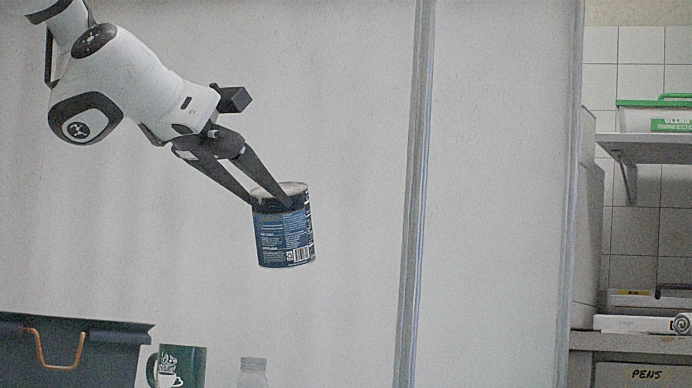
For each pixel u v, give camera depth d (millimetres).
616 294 2760
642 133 2554
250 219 2406
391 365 2278
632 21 2925
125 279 2487
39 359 1197
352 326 2311
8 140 2631
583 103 2942
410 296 1483
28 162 2603
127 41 1720
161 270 2463
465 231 2261
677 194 2841
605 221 2891
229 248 2418
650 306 2671
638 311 2738
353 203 2340
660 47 2894
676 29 2885
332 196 2357
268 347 2363
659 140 2540
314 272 2349
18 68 2645
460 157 2280
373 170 2333
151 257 2474
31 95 2621
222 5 2489
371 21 2370
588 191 2646
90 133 1765
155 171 2493
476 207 2260
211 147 1807
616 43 2931
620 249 2871
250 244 2399
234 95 1812
